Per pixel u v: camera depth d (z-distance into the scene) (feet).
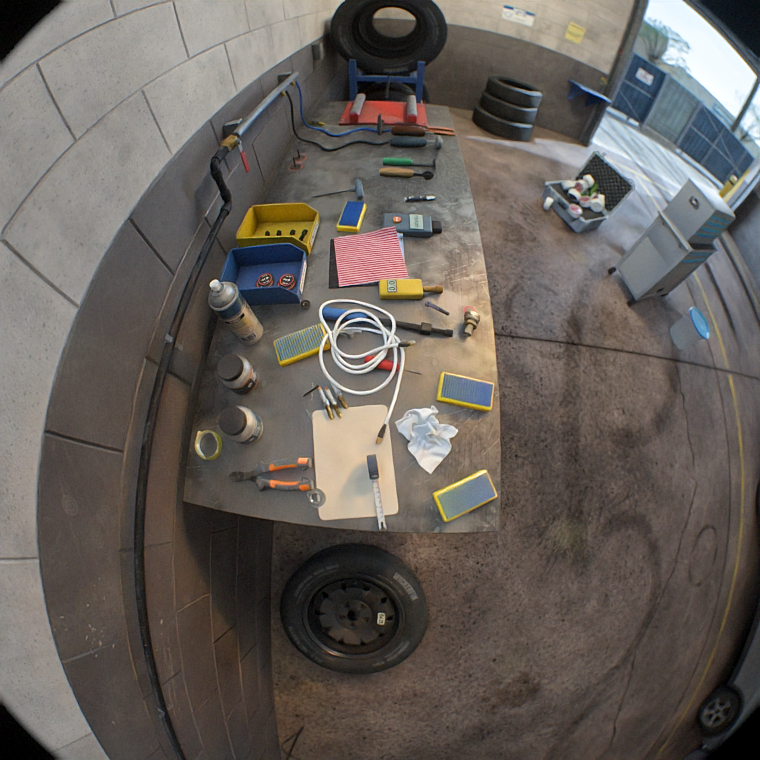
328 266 2.499
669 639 3.095
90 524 1.055
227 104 1.795
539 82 6.874
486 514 1.877
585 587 3.920
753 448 4.545
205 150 1.778
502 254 6.141
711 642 2.557
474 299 2.409
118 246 1.227
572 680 3.184
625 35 2.886
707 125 7.841
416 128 3.196
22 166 0.364
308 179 2.940
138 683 0.886
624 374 5.265
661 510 4.290
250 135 2.400
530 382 5.178
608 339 5.524
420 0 2.378
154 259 1.590
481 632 3.768
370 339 2.276
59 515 0.838
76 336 1.033
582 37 4.057
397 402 2.124
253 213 2.515
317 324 2.256
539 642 3.614
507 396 5.089
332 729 2.988
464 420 2.087
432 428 1.957
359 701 3.284
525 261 6.103
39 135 0.362
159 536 1.693
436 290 2.364
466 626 3.820
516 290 5.822
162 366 1.601
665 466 4.596
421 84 4.174
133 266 1.401
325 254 2.545
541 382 5.178
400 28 5.670
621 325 5.662
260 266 2.496
